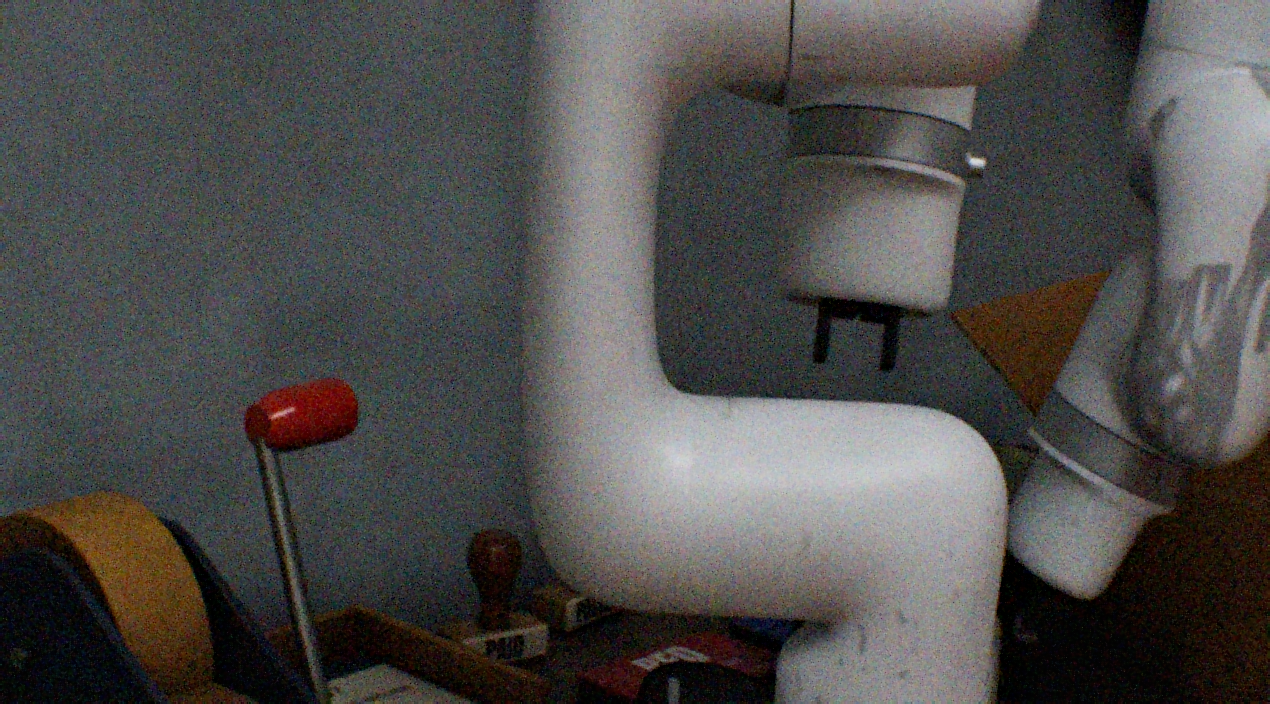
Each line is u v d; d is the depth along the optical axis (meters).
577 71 1.087
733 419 1.152
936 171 1.316
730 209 1.871
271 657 1.371
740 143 1.865
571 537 1.145
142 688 1.328
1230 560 1.632
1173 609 1.664
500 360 1.757
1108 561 1.455
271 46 1.590
